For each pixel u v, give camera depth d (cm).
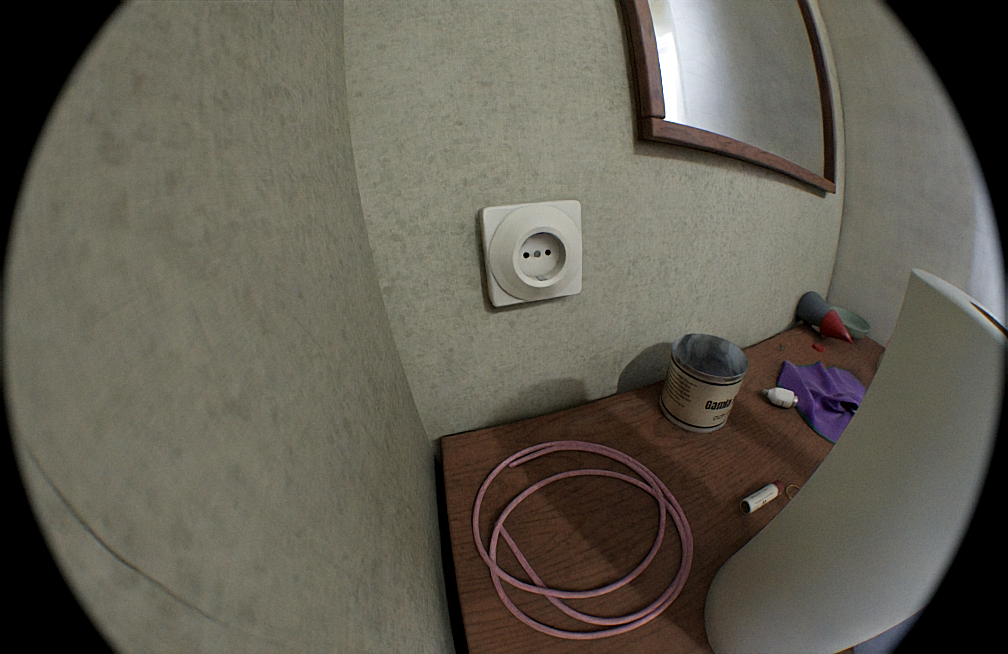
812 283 39.3
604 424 29.1
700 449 23.7
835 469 5.9
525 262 23.4
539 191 22.7
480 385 30.0
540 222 21.0
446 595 18.0
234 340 5.6
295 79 8.0
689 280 30.4
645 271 28.4
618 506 20.5
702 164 24.1
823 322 33.2
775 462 19.3
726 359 27.5
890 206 19.8
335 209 14.3
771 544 8.2
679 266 29.2
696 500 19.1
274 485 5.8
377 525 11.6
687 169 24.1
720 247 29.4
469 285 25.1
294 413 7.9
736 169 25.1
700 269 30.1
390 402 20.1
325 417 10.0
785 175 26.7
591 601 13.9
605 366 32.9
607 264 27.1
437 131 18.9
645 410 30.0
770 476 18.3
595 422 29.6
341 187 15.4
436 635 12.0
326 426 9.9
